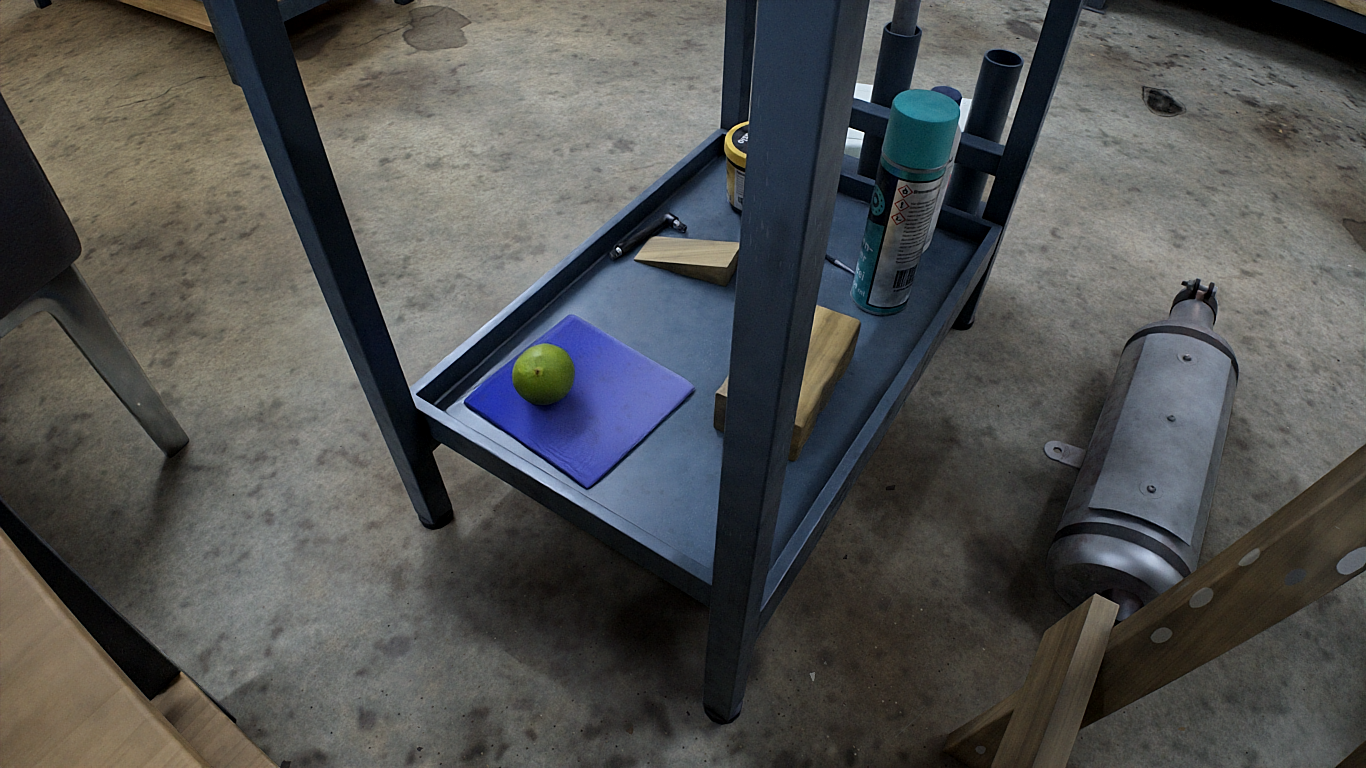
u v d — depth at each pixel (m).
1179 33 1.778
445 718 0.742
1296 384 1.020
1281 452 0.943
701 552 0.691
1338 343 1.074
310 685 0.761
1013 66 0.899
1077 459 0.882
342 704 0.749
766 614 0.650
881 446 0.957
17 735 0.244
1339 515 0.343
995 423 0.979
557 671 0.773
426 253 1.211
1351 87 1.638
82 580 0.531
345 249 0.606
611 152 1.398
